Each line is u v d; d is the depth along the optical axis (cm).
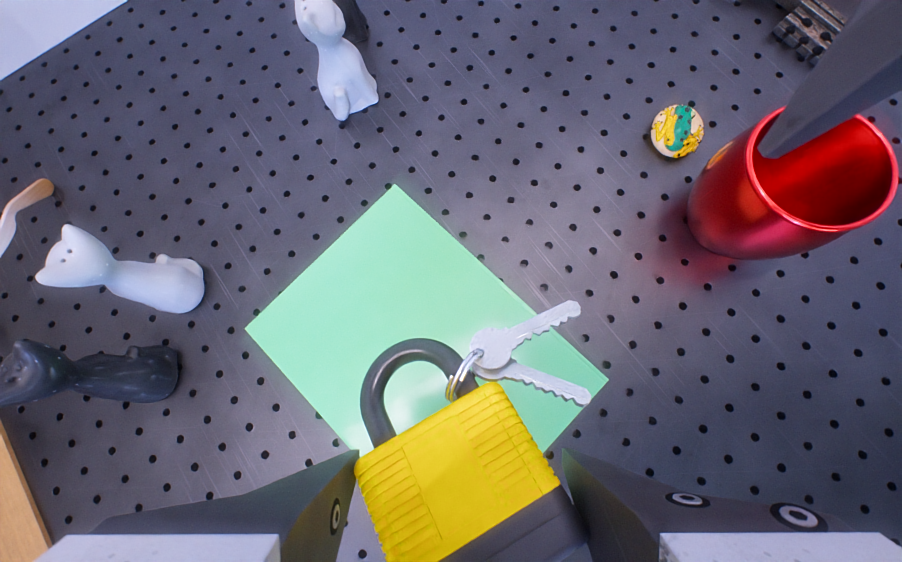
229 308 34.3
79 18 40.9
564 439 30.3
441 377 30.8
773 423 29.5
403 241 33.4
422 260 32.9
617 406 30.5
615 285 32.4
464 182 35.2
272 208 36.0
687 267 32.3
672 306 31.7
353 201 35.5
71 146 38.8
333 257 33.5
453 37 38.4
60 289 35.7
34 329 35.1
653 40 36.8
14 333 35.1
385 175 35.9
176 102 39.0
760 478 28.8
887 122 33.7
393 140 36.5
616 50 36.9
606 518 9.4
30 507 31.5
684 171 34.0
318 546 9.1
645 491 9.1
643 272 32.5
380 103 37.4
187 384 33.1
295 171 36.6
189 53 40.2
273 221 35.7
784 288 31.4
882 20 6.0
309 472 10.8
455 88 37.2
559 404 29.8
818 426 29.2
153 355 31.4
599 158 34.8
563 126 35.7
